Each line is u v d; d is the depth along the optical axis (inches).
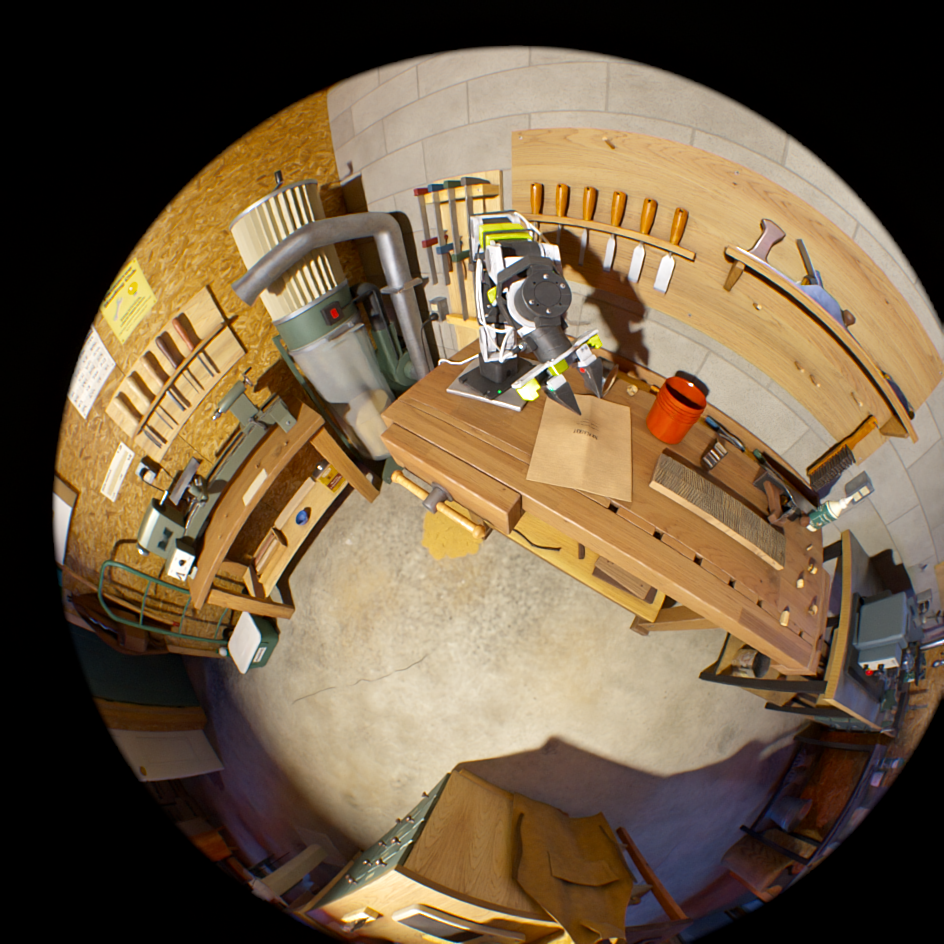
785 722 29.69
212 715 25.92
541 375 13.71
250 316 20.23
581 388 24.81
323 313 23.61
